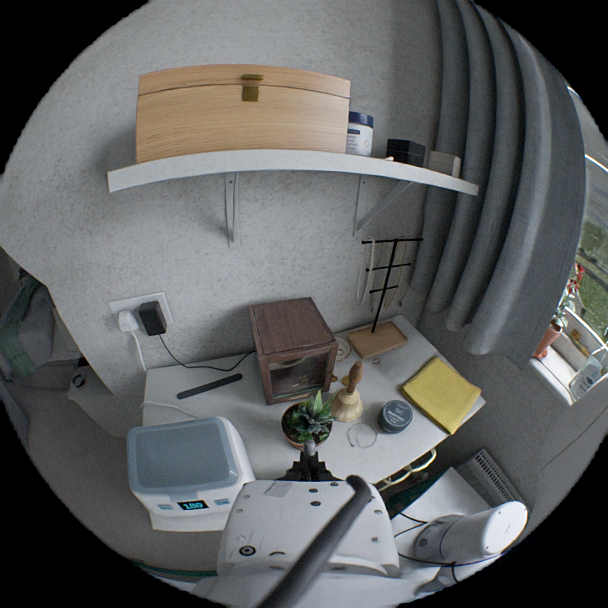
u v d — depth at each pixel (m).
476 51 0.201
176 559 0.334
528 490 0.275
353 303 0.655
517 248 0.306
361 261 0.528
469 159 0.365
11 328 0.526
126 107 0.212
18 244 0.183
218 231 0.410
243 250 0.451
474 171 0.369
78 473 0.484
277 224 0.450
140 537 0.361
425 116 0.419
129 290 0.385
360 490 0.051
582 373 0.243
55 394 0.854
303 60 0.280
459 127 0.389
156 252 0.377
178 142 0.169
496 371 0.531
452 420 0.398
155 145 0.159
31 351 0.642
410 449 0.364
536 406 0.373
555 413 0.301
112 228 0.312
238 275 0.475
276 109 0.191
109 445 0.782
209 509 0.204
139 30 0.107
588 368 0.225
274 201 0.422
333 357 0.421
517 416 0.432
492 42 0.141
